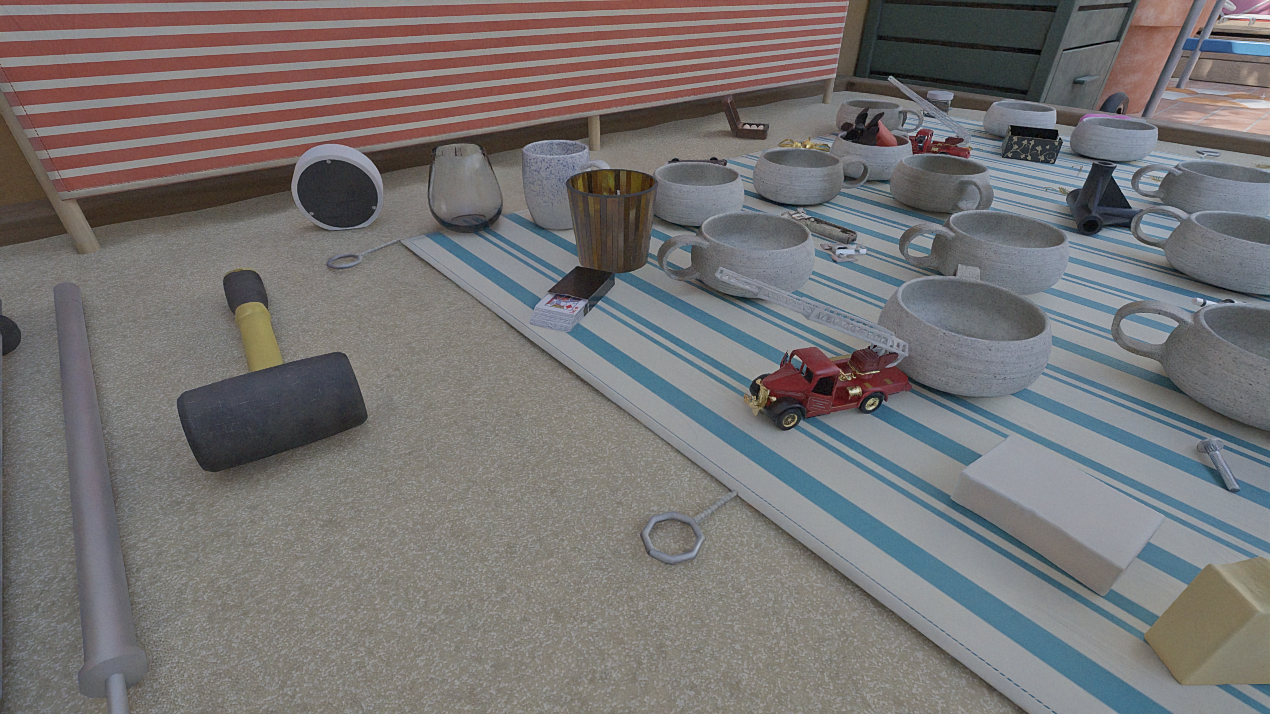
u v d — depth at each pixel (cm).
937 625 30.6
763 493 38.1
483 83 90.5
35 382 47.4
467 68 88.0
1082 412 45.7
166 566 33.2
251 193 85.5
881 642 30.2
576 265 67.1
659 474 39.7
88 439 39.0
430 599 32.0
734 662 29.3
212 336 54.1
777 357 51.6
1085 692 27.8
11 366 49.4
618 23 101.3
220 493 38.1
